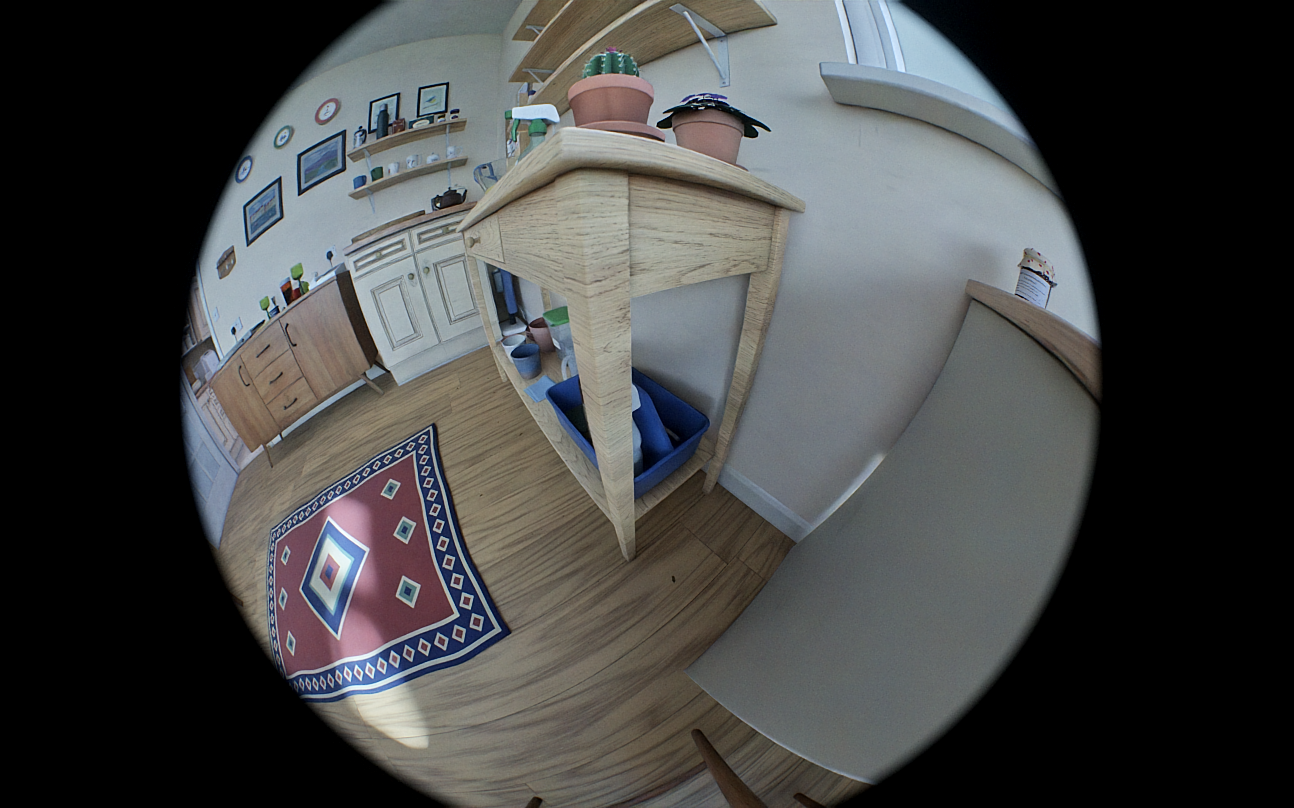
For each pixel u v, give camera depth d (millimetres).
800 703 65
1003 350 64
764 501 627
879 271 251
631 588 514
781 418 507
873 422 338
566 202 139
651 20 135
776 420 520
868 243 246
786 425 502
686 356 669
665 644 396
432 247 965
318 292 552
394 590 364
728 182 168
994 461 53
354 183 531
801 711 56
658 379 808
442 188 1047
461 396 1101
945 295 175
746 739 157
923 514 118
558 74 304
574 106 125
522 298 1699
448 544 536
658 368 785
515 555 560
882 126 123
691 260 227
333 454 688
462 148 897
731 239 251
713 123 199
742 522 649
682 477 564
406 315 1023
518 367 829
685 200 186
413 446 814
